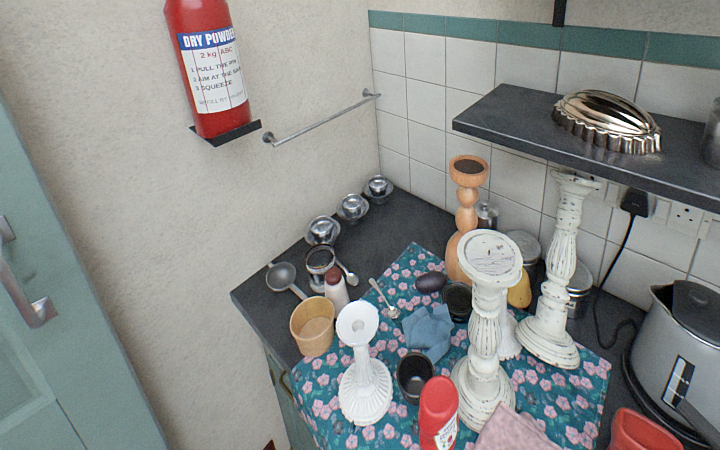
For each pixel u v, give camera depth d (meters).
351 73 1.087
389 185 1.206
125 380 0.593
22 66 0.528
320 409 0.639
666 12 0.607
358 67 1.106
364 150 1.204
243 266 0.901
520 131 0.615
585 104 0.588
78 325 0.528
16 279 0.435
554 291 0.689
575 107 0.602
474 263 0.519
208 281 0.831
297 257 0.974
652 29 0.627
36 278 0.481
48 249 0.484
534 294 0.834
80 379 0.544
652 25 0.626
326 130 1.046
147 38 0.647
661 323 0.587
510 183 0.924
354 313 0.619
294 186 0.987
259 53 0.830
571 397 0.637
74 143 0.592
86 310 0.531
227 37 0.645
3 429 0.491
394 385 0.669
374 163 1.262
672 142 0.556
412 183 1.193
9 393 0.491
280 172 0.940
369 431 0.605
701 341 0.532
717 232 0.649
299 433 0.963
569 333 0.745
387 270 0.918
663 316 0.585
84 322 0.532
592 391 0.645
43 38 0.540
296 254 0.984
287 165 0.955
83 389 0.550
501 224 0.986
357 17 1.064
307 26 0.925
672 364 0.569
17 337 0.480
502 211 0.970
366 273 0.913
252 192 0.883
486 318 0.551
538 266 0.855
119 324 0.696
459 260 0.525
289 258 0.972
